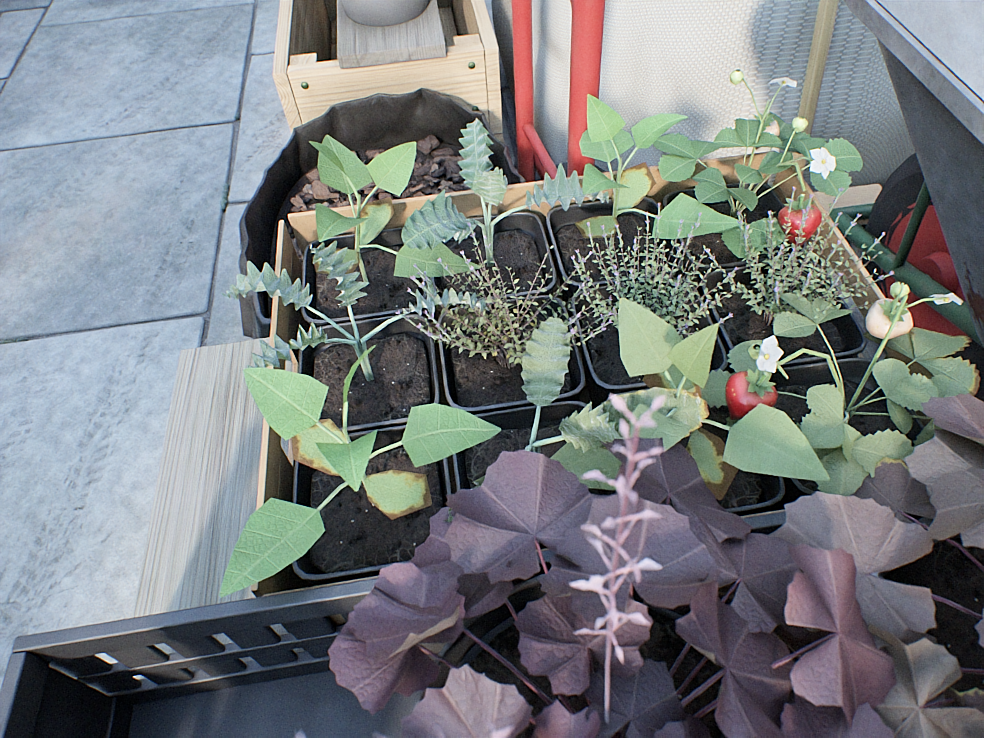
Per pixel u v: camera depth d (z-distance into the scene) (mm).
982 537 257
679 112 1094
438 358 585
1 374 1150
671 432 340
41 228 1382
